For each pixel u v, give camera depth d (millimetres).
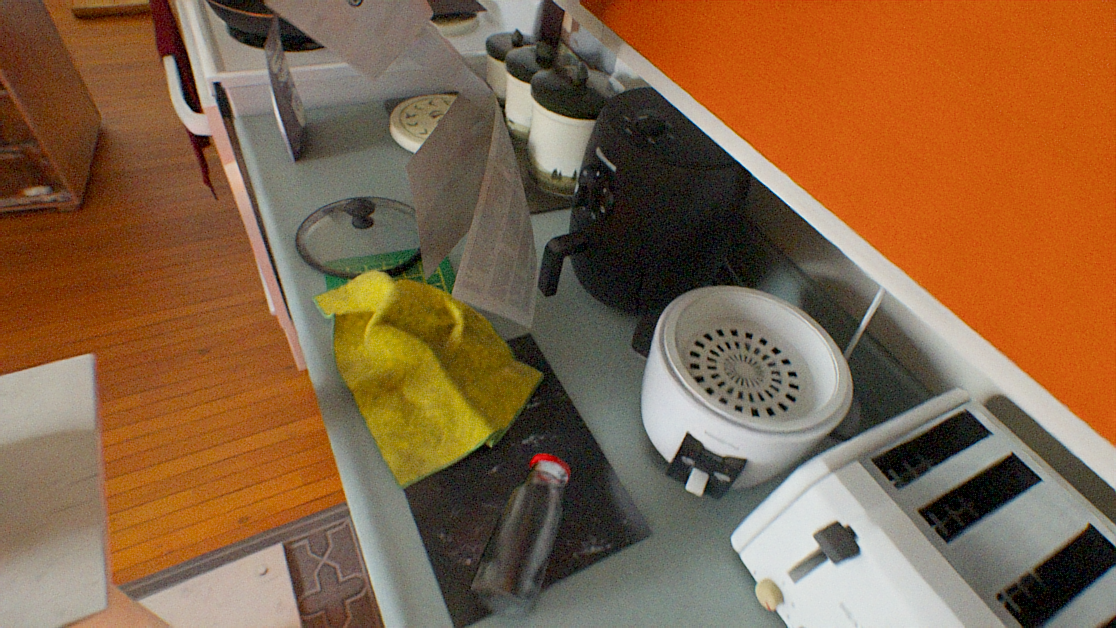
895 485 675
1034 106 202
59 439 647
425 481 648
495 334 798
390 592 569
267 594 1301
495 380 724
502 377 728
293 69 1068
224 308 1842
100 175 2184
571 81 944
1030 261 216
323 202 944
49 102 1923
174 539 1370
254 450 1545
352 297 805
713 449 604
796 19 274
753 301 699
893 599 457
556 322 835
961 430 585
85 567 566
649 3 361
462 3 1311
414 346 726
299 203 935
